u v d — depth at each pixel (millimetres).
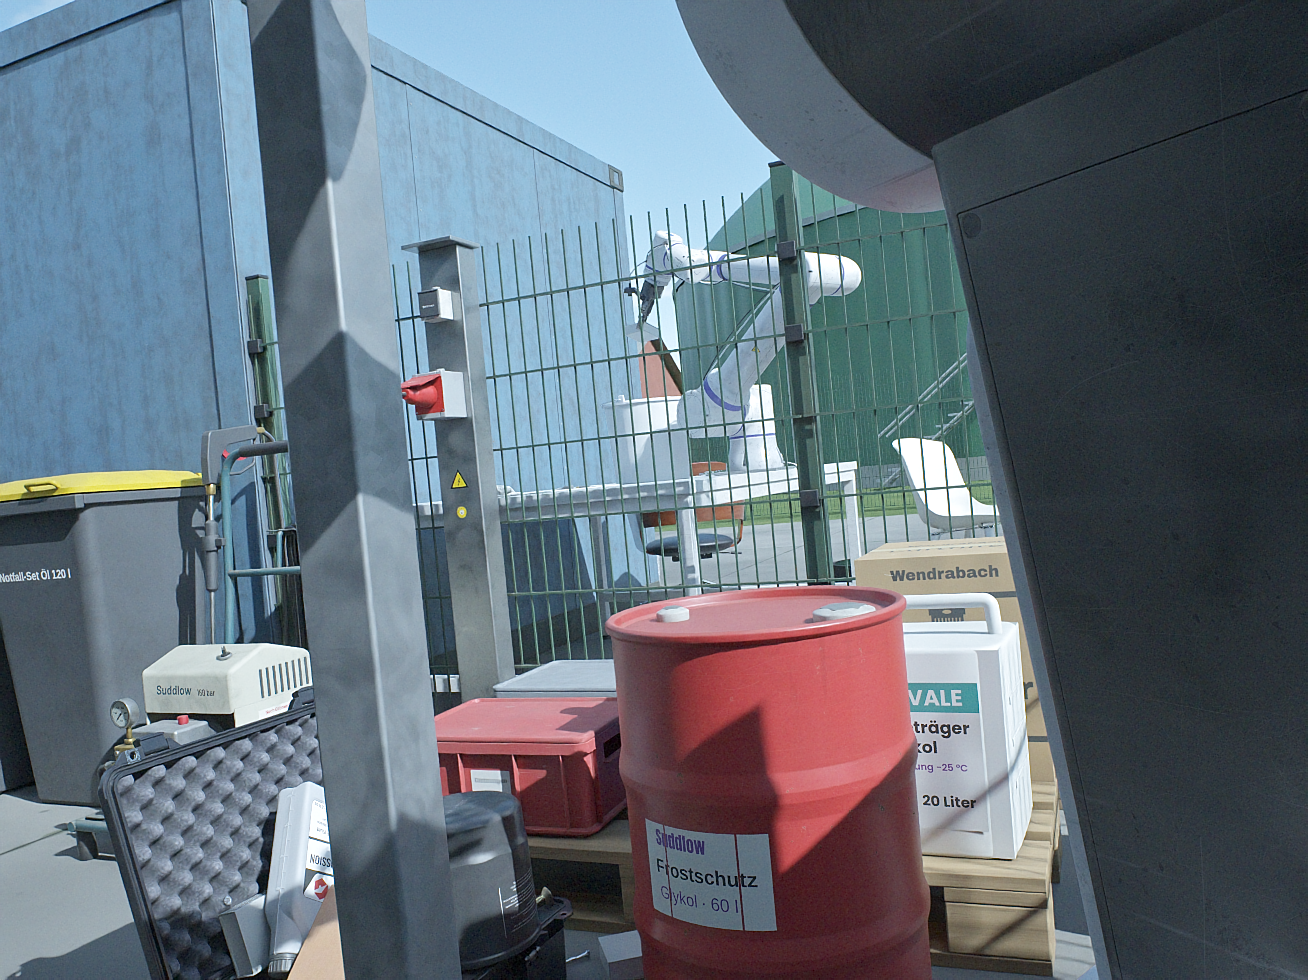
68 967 1752
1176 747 250
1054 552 266
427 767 727
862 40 240
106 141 3307
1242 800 238
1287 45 185
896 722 1221
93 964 1757
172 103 3183
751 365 3182
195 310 3192
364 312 702
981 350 269
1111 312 233
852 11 235
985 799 1503
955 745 1518
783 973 1149
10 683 2983
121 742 2721
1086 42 211
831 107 263
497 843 1374
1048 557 268
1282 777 227
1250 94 193
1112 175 223
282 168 693
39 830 2580
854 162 280
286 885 1400
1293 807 227
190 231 3182
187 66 3142
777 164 2462
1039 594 275
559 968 1523
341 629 696
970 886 1468
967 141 253
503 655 2748
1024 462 267
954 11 219
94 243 3354
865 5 232
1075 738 278
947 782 1527
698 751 1171
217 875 1418
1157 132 211
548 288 4946
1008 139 243
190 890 1382
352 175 701
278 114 692
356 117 709
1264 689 226
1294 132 189
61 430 3469
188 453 3239
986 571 1852
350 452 684
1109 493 247
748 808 1148
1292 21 184
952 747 1520
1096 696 267
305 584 706
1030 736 1839
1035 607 278
